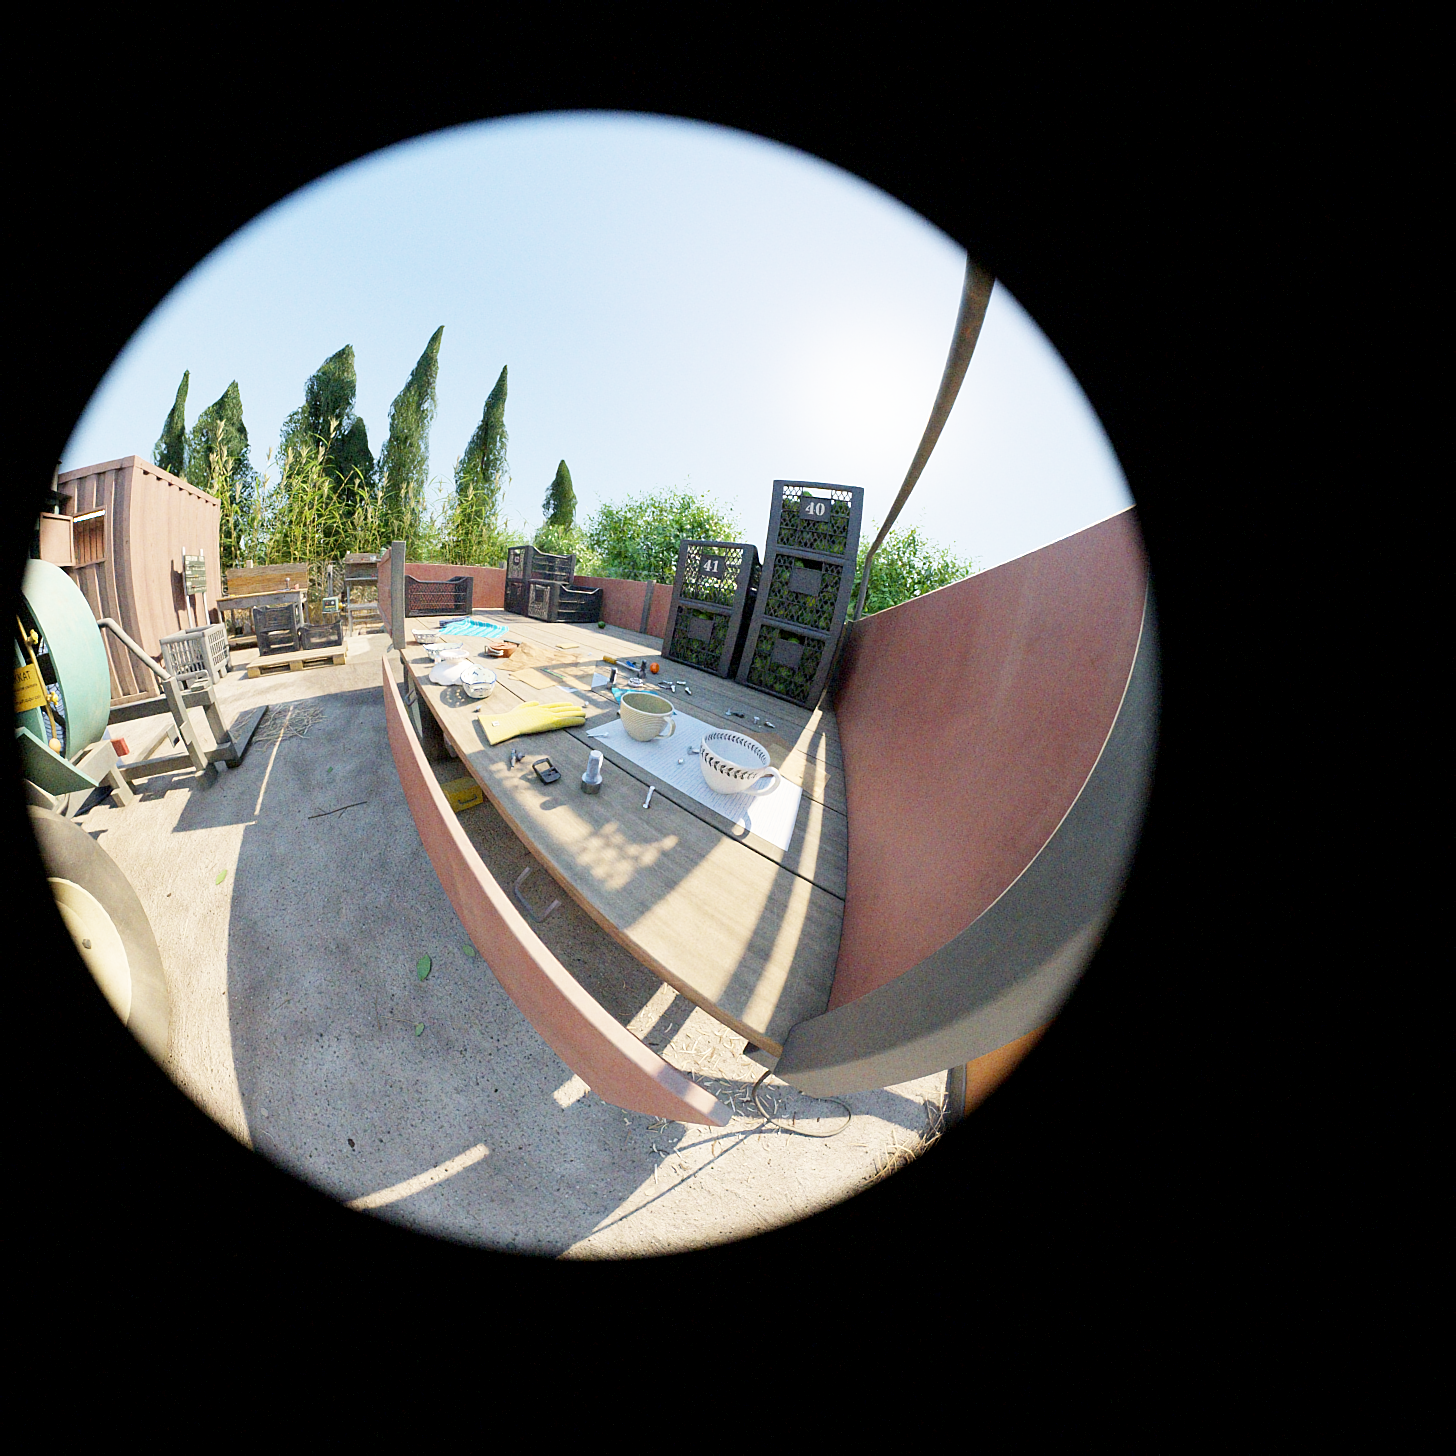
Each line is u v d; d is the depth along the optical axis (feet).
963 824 0.277
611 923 0.685
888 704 1.133
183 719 1.664
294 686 5.922
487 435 22.266
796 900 0.711
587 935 2.239
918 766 0.606
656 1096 0.254
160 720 2.292
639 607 6.838
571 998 0.470
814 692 2.786
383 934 1.719
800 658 2.862
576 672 3.011
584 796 1.247
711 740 1.481
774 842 1.004
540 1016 0.701
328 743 4.193
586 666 3.306
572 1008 0.457
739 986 0.460
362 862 2.379
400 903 2.103
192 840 1.229
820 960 0.471
